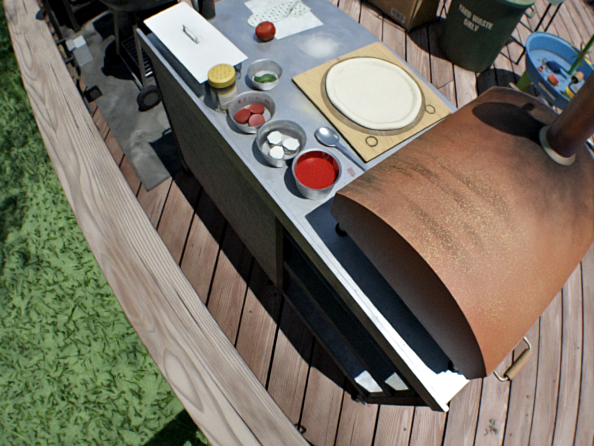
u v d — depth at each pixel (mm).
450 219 648
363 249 806
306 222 946
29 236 2424
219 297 1762
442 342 726
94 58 2306
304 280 1272
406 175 722
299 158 941
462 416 1581
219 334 716
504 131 745
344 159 1014
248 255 1839
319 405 1600
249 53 1149
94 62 2291
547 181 688
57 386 2084
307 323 1567
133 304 729
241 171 1017
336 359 1505
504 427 1570
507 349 647
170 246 1842
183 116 1299
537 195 675
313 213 955
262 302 1761
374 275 904
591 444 1485
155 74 1307
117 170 837
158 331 713
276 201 914
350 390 1628
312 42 1176
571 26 2763
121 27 2270
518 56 2473
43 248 2437
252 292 1777
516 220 653
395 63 1138
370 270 908
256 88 1094
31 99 920
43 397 2061
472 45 2146
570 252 693
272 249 1297
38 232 2468
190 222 1892
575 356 1677
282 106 1072
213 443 640
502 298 622
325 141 1029
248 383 685
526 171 691
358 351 1159
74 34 2416
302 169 954
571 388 1613
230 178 1222
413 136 1052
